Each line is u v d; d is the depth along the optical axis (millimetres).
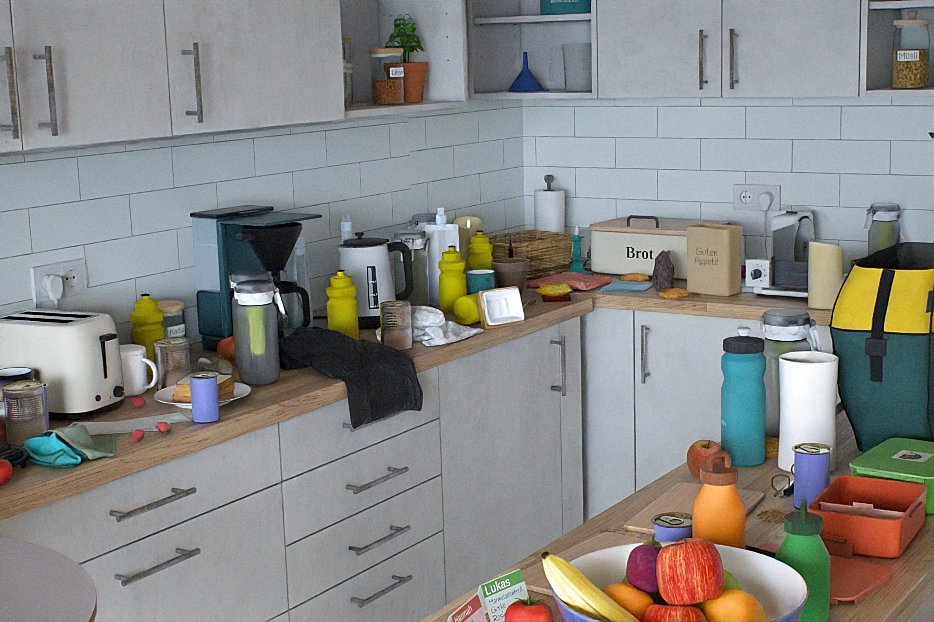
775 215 4518
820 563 1764
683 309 4056
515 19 4532
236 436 2916
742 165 4549
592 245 4545
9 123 2747
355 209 4194
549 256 4520
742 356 2411
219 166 3706
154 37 3042
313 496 3203
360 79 4149
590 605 1611
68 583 1755
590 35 4721
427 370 3540
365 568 3388
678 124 4642
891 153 4292
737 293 4134
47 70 2764
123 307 3466
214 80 3202
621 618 1597
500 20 4561
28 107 2782
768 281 4045
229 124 3253
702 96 4228
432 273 4091
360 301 3771
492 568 3870
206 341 3537
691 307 4042
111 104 2956
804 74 4053
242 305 3154
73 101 2873
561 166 4897
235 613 3015
